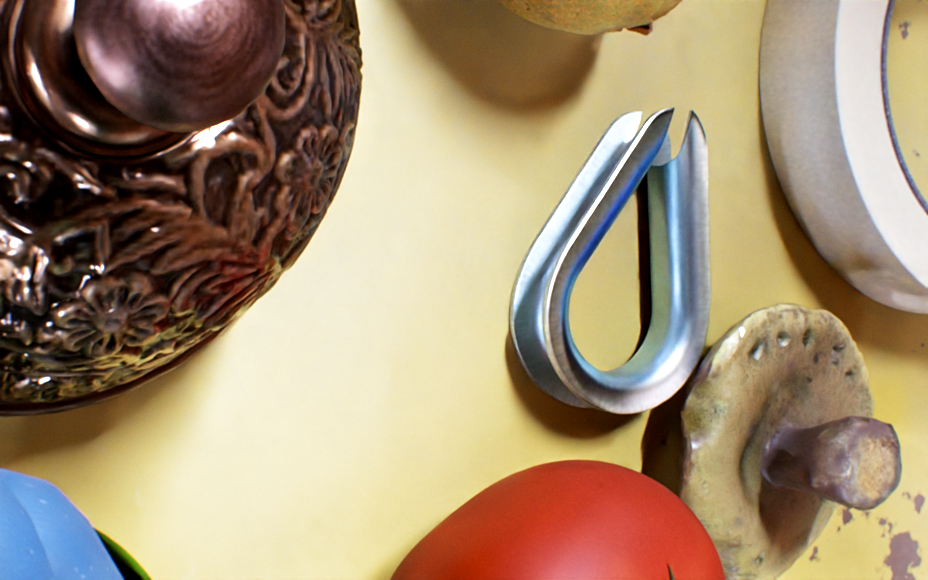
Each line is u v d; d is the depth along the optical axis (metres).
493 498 0.266
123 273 0.207
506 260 0.301
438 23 0.292
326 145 0.223
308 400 0.281
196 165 0.207
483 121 0.297
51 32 0.193
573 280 0.293
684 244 0.306
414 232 0.291
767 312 0.310
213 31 0.176
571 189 0.305
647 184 0.313
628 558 0.253
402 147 0.289
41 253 0.200
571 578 0.247
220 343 0.273
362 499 0.287
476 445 0.299
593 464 0.271
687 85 0.320
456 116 0.294
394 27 0.287
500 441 0.301
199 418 0.271
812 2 0.316
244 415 0.275
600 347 0.312
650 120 0.300
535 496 0.261
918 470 0.357
